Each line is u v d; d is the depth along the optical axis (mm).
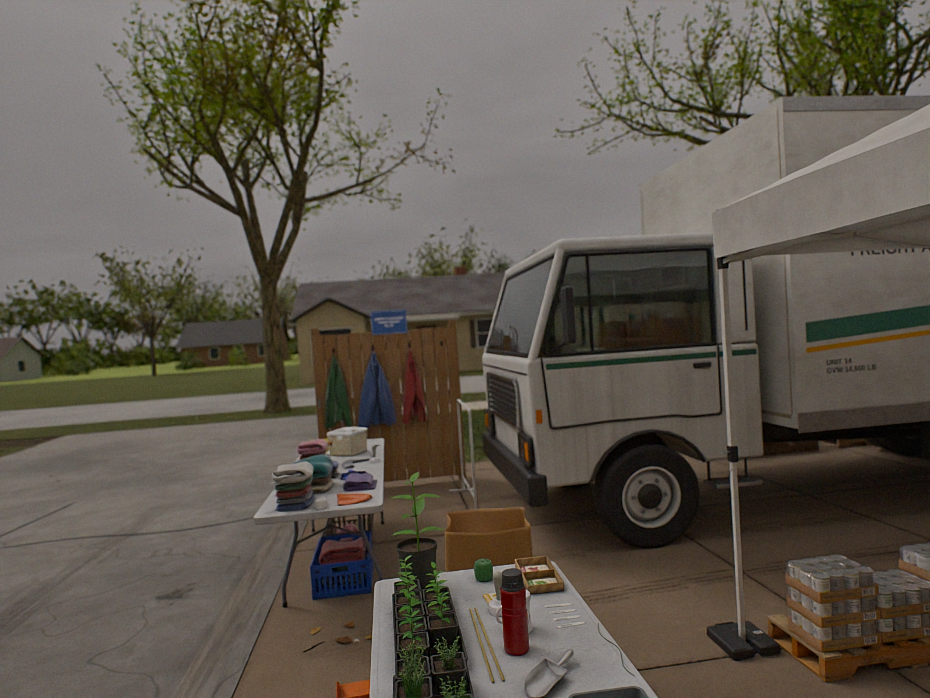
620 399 4371
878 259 4422
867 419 4432
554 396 4301
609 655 1739
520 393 4601
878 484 5704
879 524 4646
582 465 4349
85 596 4256
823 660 2711
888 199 1966
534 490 4283
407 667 1510
